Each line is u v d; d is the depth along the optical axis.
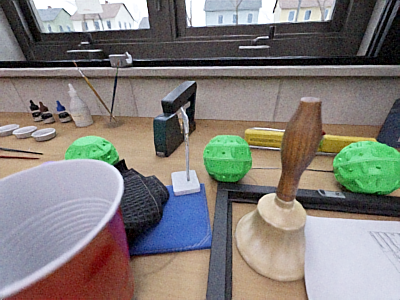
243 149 0.254
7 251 0.123
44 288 0.079
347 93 0.441
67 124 0.527
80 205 0.154
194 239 0.206
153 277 0.177
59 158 0.369
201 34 0.616
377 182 0.222
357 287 0.166
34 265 0.139
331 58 0.420
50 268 0.072
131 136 0.448
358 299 0.158
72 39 0.694
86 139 0.282
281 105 0.481
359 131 0.439
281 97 0.471
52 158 0.370
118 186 0.115
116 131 0.476
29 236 0.136
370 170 0.224
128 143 0.417
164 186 0.265
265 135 0.360
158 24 0.596
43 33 0.700
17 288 0.067
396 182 0.219
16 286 0.067
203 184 0.288
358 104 0.450
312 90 0.450
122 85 0.525
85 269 0.092
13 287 0.067
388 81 0.415
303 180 0.293
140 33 0.645
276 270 0.171
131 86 0.522
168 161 0.350
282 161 0.147
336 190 0.272
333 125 0.473
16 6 0.646
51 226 0.148
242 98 0.488
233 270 0.181
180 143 0.405
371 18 0.503
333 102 0.457
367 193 0.245
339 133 0.433
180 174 0.299
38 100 0.599
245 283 0.171
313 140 0.126
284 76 0.445
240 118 0.518
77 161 0.139
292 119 0.131
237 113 0.512
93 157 0.264
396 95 0.427
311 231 0.208
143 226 0.205
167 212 0.241
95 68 0.498
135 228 0.198
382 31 0.405
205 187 0.285
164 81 0.499
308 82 0.443
